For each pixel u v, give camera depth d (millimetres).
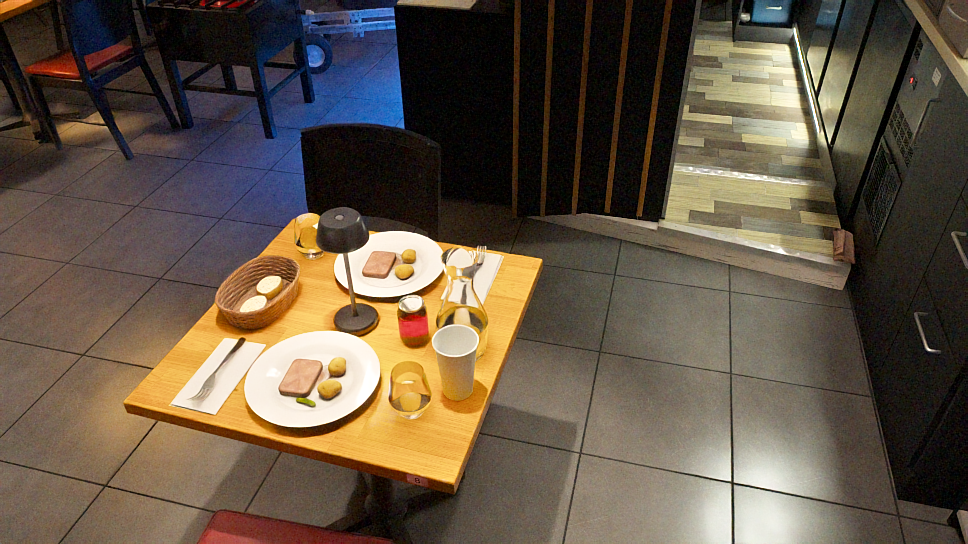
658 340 2646
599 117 2888
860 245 2830
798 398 2411
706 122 4082
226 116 4228
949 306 1922
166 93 4508
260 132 4055
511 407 2396
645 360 2564
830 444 2256
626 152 2950
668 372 2515
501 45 2931
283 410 1376
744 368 2526
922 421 1984
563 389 2457
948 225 2005
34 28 5533
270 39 3815
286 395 1421
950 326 1898
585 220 3193
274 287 1669
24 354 2631
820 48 4098
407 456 1313
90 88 3590
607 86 2803
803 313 2756
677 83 2726
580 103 2863
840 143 3329
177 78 3930
